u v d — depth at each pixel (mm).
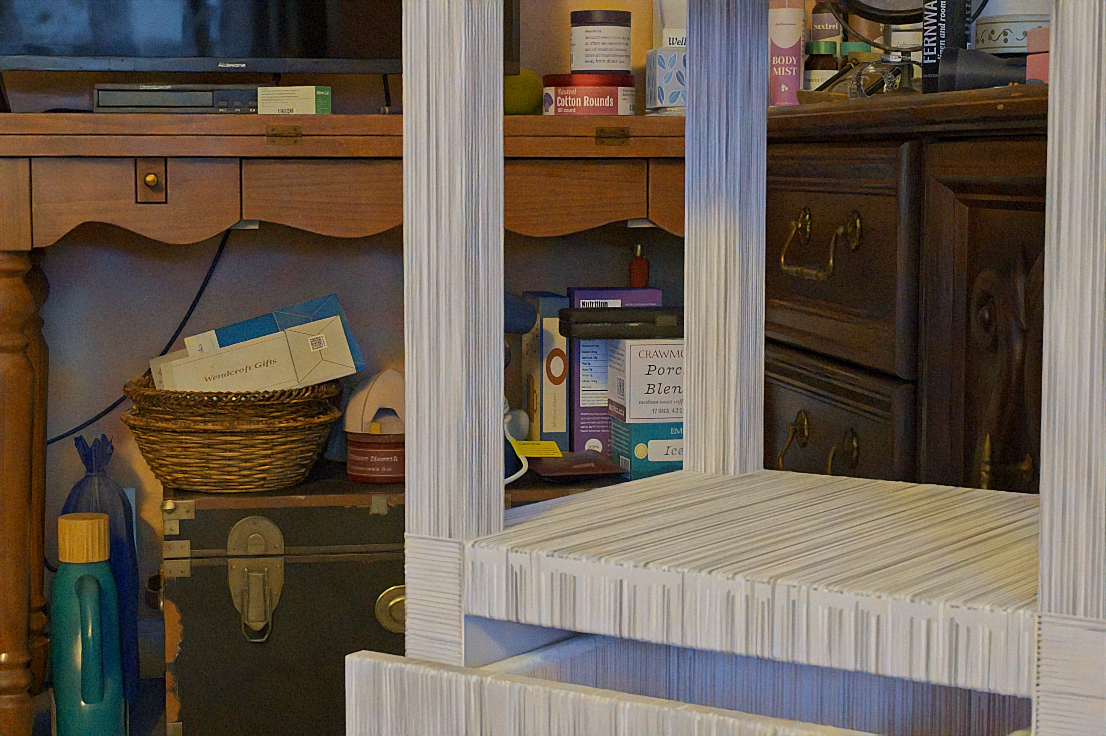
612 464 2738
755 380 1406
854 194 2196
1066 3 943
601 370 2888
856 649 1025
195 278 3016
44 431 2910
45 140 2512
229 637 2640
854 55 2799
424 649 1173
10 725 2597
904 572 1065
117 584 2674
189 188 2570
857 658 1026
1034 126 1667
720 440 1396
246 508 2629
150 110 2681
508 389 3109
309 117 2563
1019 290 1741
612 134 2627
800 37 2837
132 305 3004
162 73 2982
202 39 2694
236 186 2579
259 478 2662
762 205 1401
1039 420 1692
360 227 2610
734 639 1063
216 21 2695
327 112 2621
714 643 1070
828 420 2295
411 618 1176
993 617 985
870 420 2158
